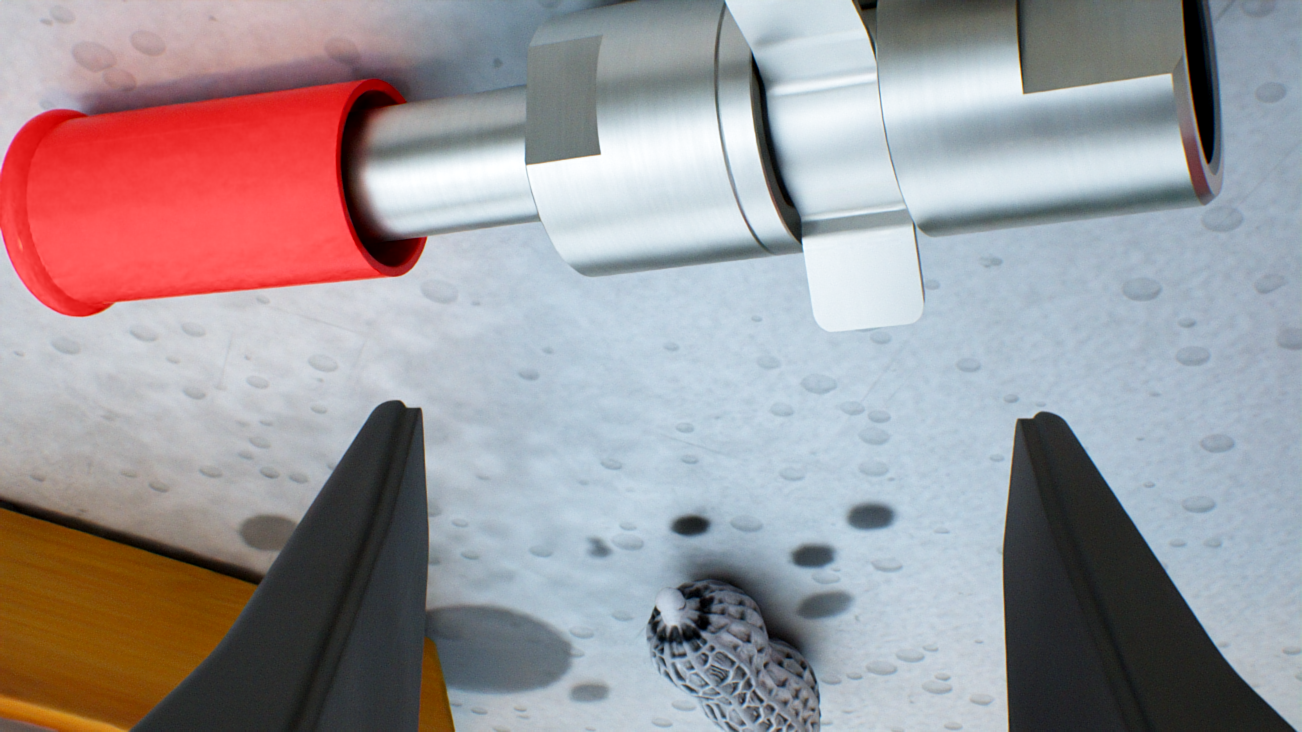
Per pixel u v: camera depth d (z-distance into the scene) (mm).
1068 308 241
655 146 191
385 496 123
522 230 243
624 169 193
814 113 188
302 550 117
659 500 289
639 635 323
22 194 222
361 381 275
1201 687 106
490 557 309
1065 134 178
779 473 279
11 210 221
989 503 278
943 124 181
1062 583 117
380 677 119
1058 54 178
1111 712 107
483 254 248
